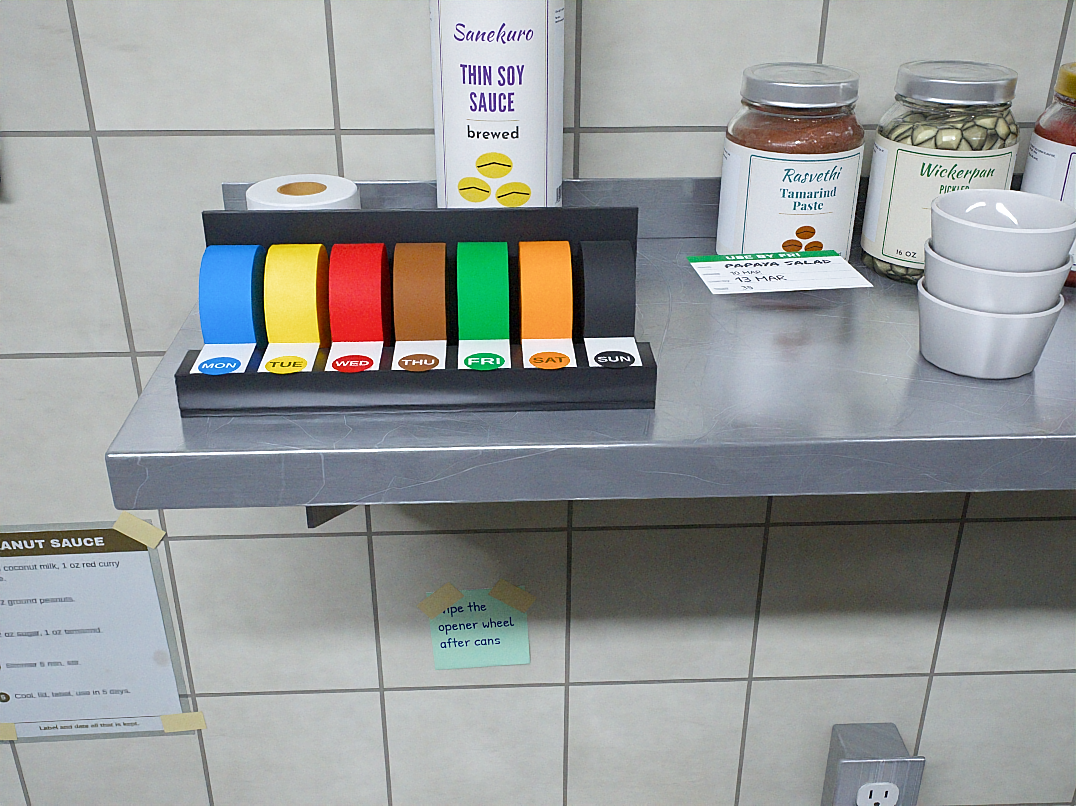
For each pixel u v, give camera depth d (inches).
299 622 34.69
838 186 24.89
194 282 29.57
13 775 36.95
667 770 38.16
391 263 22.79
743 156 25.04
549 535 33.65
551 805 38.66
